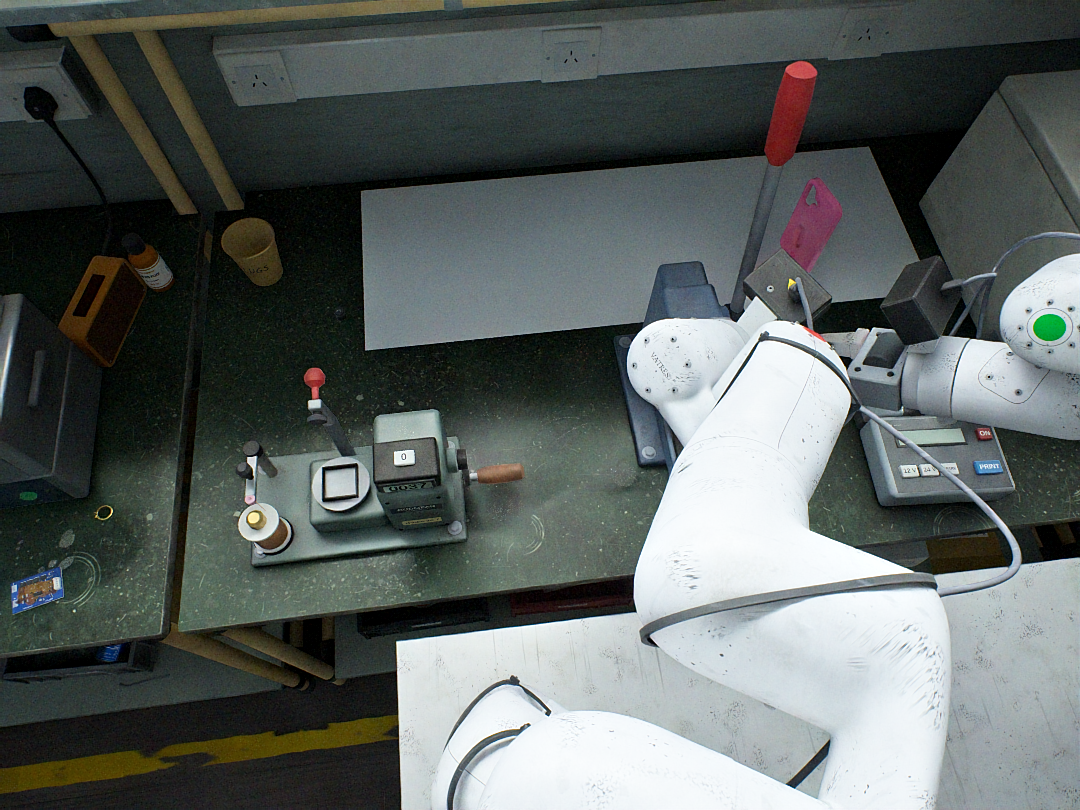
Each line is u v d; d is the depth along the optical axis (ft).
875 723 1.003
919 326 2.045
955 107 4.348
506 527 3.209
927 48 3.794
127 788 4.988
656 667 2.892
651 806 0.928
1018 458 3.393
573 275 3.816
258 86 3.451
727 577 1.055
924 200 3.939
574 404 3.484
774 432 1.481
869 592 1.042
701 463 1.354
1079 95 3.206
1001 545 5.300
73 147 3.793
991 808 2.689
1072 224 2.992
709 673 1.110
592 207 4.022
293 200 4.018
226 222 3.943
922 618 1.027
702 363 1.908
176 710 5.211
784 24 3.554
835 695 1.027
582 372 3.562
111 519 3.199
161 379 3.511
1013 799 2.703
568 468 3.337
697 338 1.919
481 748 1.485
